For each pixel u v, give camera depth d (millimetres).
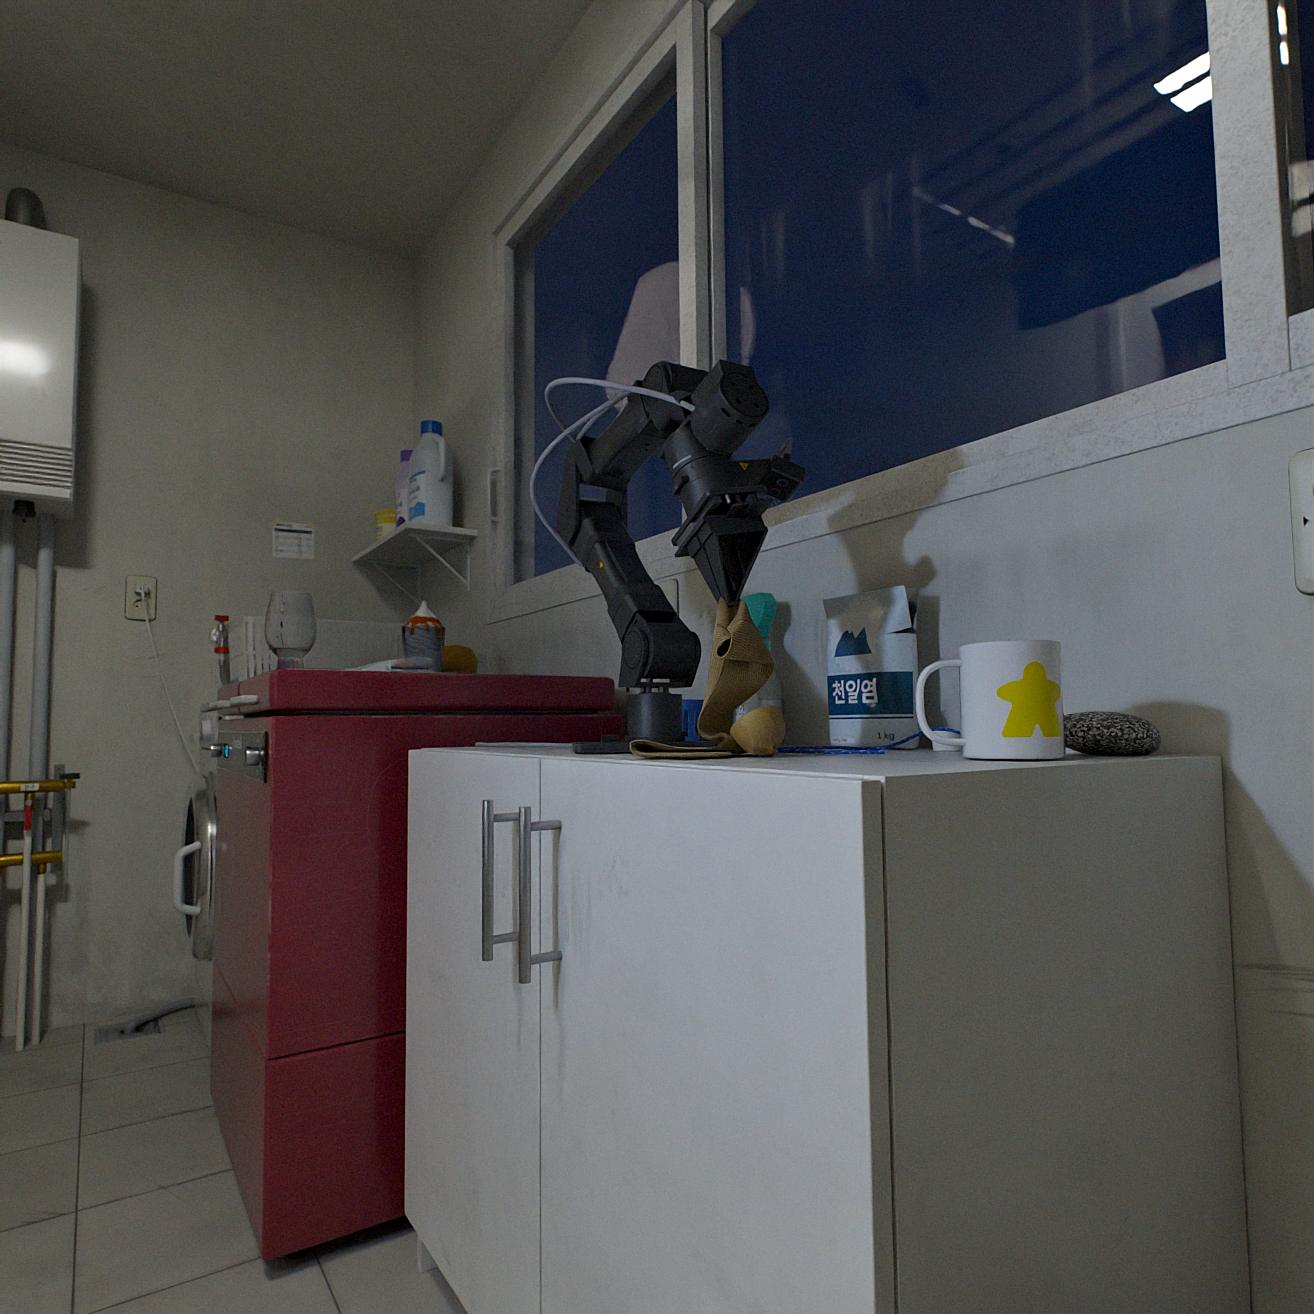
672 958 673
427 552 2528
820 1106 533
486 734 1410
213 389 2510
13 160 2275
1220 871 755
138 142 2270
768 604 1215
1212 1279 704
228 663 2488
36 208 2179
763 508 875
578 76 1890
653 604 987
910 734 996
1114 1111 639
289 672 1248
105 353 2365
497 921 965
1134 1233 644
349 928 1271
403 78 2054
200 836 1926
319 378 2681
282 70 2025
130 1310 1136
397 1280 1192
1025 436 1001
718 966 624
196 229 2511
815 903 542
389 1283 1186
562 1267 812
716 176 1550
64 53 1968
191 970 2389
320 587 2644
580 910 802
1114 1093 641
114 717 2324
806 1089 544
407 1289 1173
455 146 2298
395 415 2809
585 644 1790
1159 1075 678
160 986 2346
